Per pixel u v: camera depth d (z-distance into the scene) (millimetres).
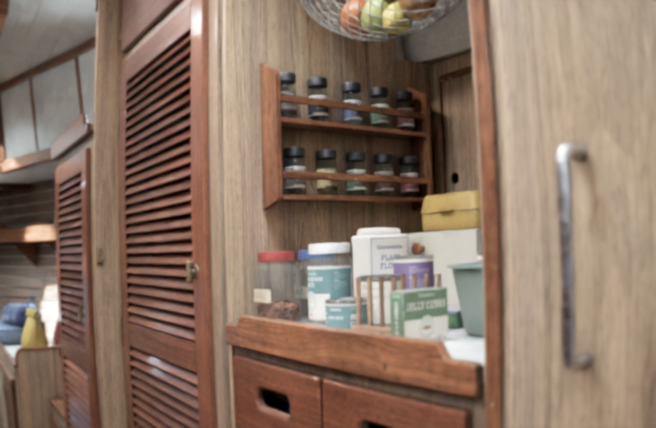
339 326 1025
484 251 676
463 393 704
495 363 659
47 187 3629
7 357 2647
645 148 522
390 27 1068
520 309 641
